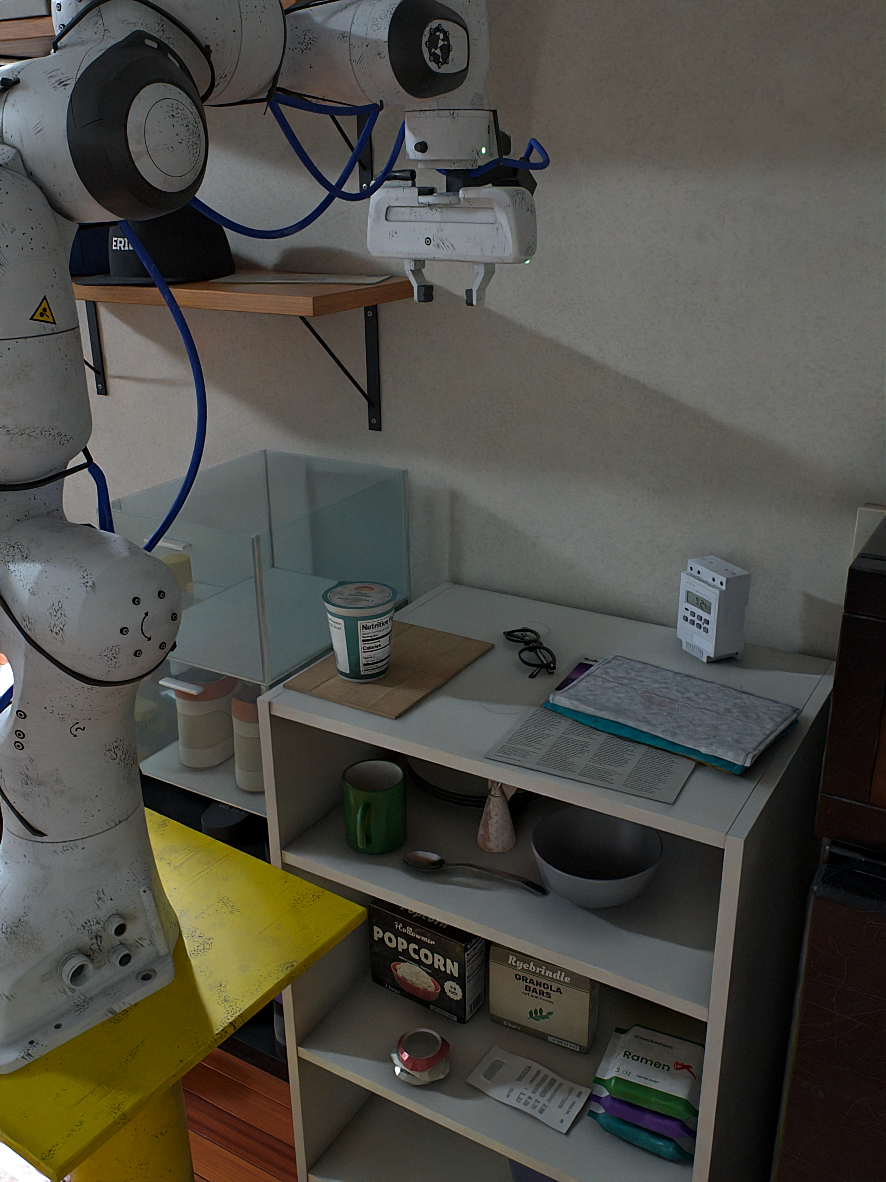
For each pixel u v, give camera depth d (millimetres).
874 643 946
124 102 692
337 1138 1663
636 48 1313
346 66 1021
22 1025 839
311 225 1633
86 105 692
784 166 1271
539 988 1491
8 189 702
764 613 1463
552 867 1239
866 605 939
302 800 1419
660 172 1345
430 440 1649
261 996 889
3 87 729
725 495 1438
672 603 1529
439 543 1702
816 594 1418
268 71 858
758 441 1392
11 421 732
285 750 1366
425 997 1575
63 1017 856
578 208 1414
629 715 1218
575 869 1340
